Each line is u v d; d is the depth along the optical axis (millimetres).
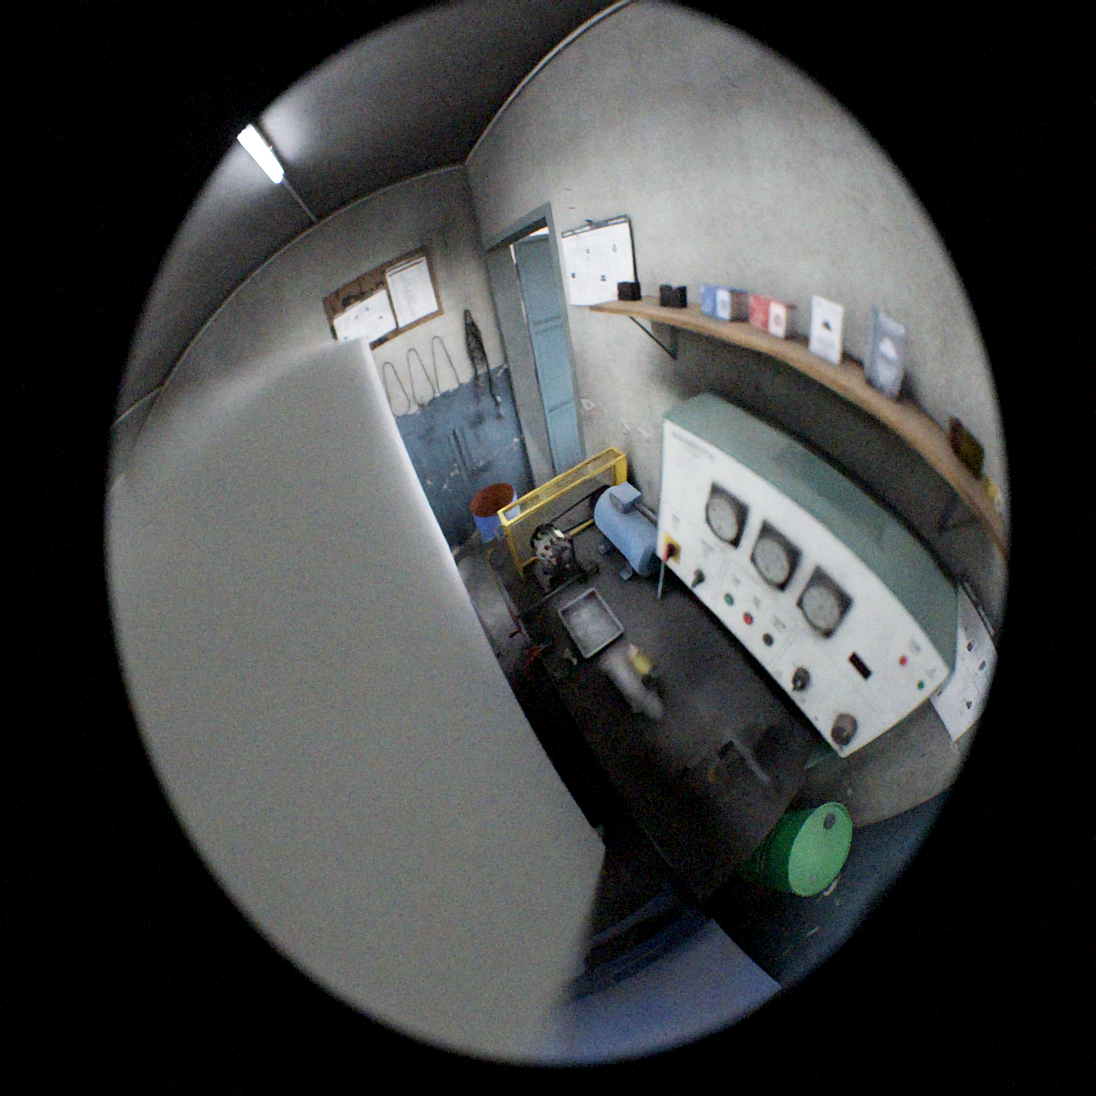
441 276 1625
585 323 1154
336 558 132
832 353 300
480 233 1576
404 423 2006
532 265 1903
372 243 1230
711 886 405
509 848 132
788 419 559
